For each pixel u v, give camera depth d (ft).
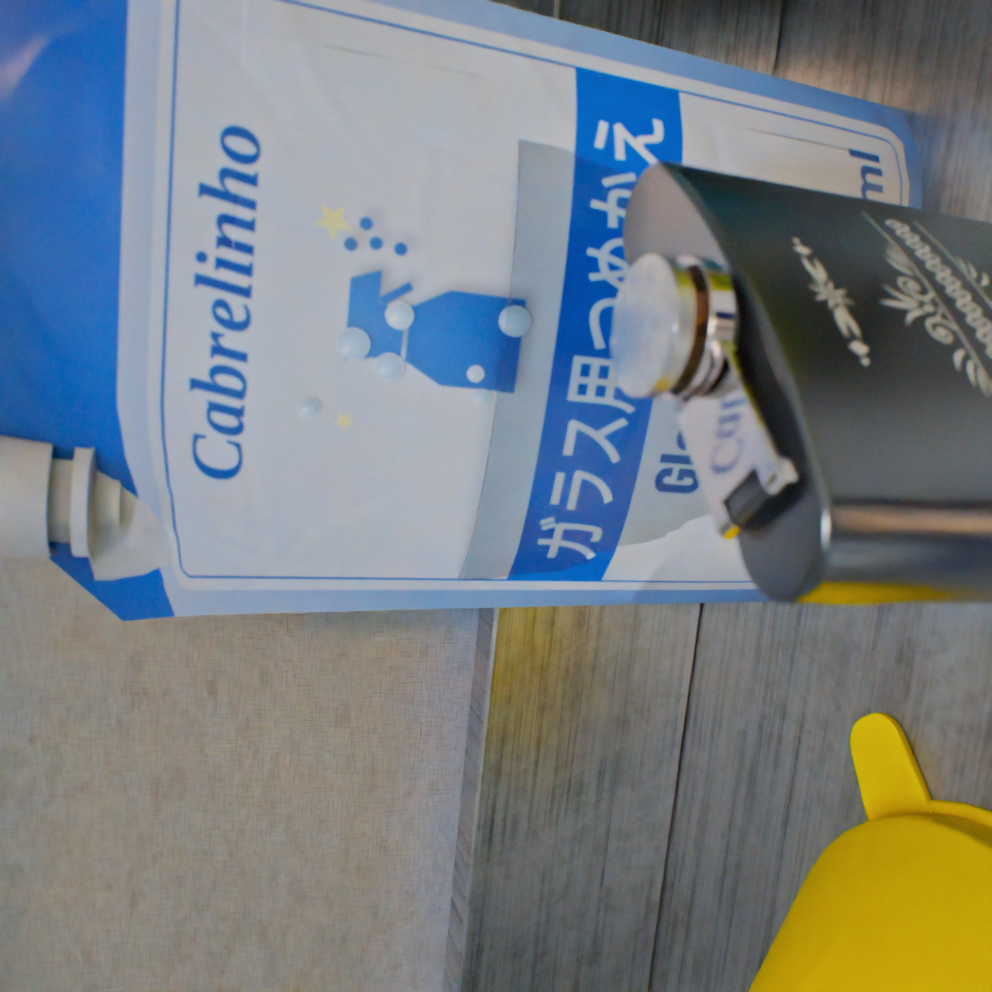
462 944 1.037
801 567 0.409
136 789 0.938
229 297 0.621
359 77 0.614
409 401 0.667
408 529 0.705
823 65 0.899
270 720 0.973
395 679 1.013
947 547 0.418
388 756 1.027
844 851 0.731
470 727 1.034
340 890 1.037
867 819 0.786
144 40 0.577
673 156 0.678
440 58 0.630
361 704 1.005
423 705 1.030
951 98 0.743
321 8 0.607
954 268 0.548
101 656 0.903
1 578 0.860
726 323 0.446
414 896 1.071
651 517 0.744
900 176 0.754
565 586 0.779
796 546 0.413
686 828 1.077
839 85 0.875
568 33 0.673
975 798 0.691
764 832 0.935
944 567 0.421
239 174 0.606
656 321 0.457
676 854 1.095
